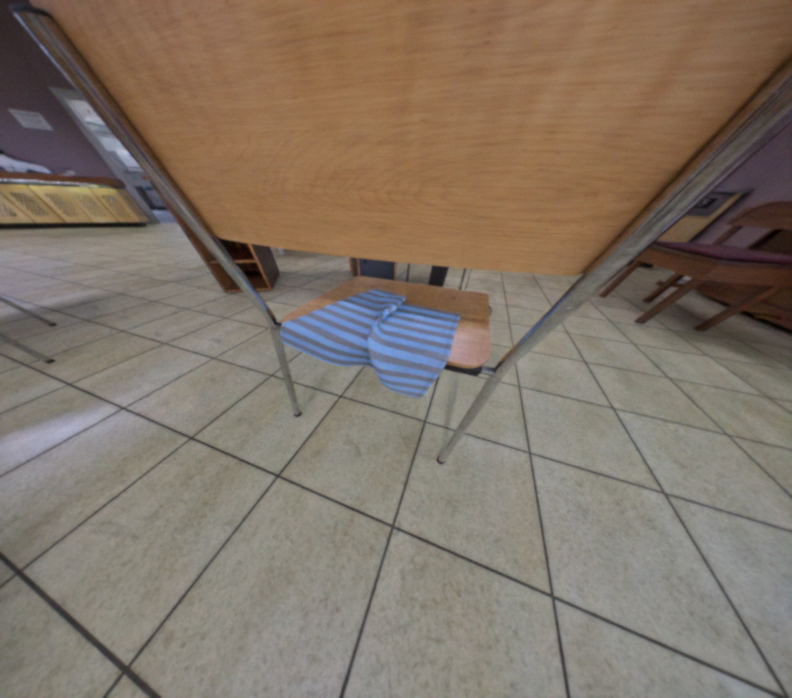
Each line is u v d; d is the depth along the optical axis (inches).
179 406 26.17
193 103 5.65
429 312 17.62
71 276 63.13
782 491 20.48
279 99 4.97
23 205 122.01
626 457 22.76
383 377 14.39
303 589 14.31
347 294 20.42
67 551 15.41
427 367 12.99
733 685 11.94
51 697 10.98
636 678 12.01
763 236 57.05
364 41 3.92
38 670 11.58
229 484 19.33
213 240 10.27
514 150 4.63
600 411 27.83
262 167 6.45
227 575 14.71
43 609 13.26
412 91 4.27
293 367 32.90
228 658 12.08
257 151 6.10
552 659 12.42
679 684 11.90
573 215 5.43
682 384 32.79
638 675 12.09
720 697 11.62
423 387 14.78
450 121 4.49
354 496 18.89
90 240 107.77
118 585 14.17
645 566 15.82
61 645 12.24
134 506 17.74
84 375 29.95
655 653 12.71
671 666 12.37
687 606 14.28
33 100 119.29
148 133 6.98
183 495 18.50
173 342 37.26
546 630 13.27
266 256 60.25
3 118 118.98
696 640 13.15
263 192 7.16
